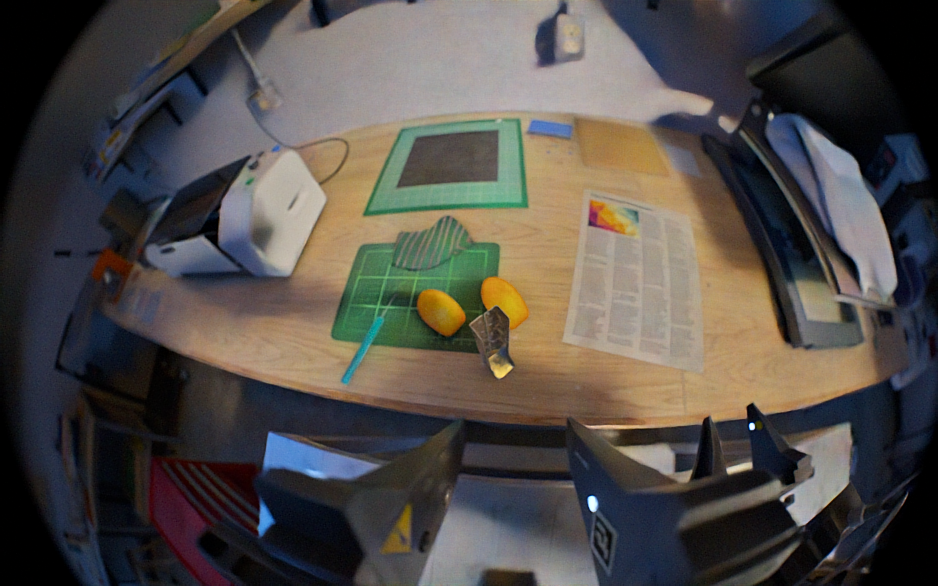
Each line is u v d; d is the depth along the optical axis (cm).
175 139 57.7
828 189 16.6
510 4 35.1
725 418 26.3
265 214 36.5
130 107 22.2
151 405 116.5
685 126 51.5
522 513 23.7
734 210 40.0
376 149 59.4
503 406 32.0
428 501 7.5
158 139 54.3
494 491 25.1
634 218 41.3
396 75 53.0
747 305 32.0
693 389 29.0
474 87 55.6
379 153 58.2
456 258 41.5
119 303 61.1
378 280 41.7
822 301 28.4
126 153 52.2
